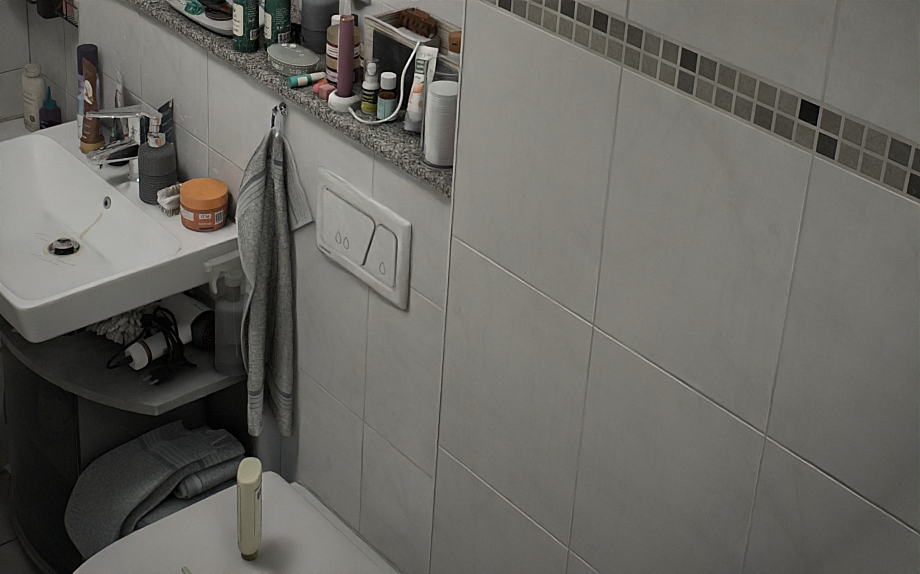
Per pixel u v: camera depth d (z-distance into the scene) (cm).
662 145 159.7
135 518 281.9
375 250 246.1
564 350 180.1
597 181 169.0
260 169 262.6
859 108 138.8
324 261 262.0
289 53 259.8
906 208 137.1
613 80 163.4
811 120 143.5
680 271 161.8
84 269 284.7
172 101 292.5
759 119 148.5
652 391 169.5
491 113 181.1
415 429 251.0
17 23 390.4
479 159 184.9
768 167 148.9
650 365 168.8
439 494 208.4
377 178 243.5
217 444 294.0
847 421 148.1
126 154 291.7
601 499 180.8
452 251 193.5
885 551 148.0
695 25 152.3
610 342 173.3
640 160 162.8
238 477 251.2
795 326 150.7
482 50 179.8
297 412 281.5
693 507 168.4
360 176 247.2
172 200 282.8
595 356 175.9
